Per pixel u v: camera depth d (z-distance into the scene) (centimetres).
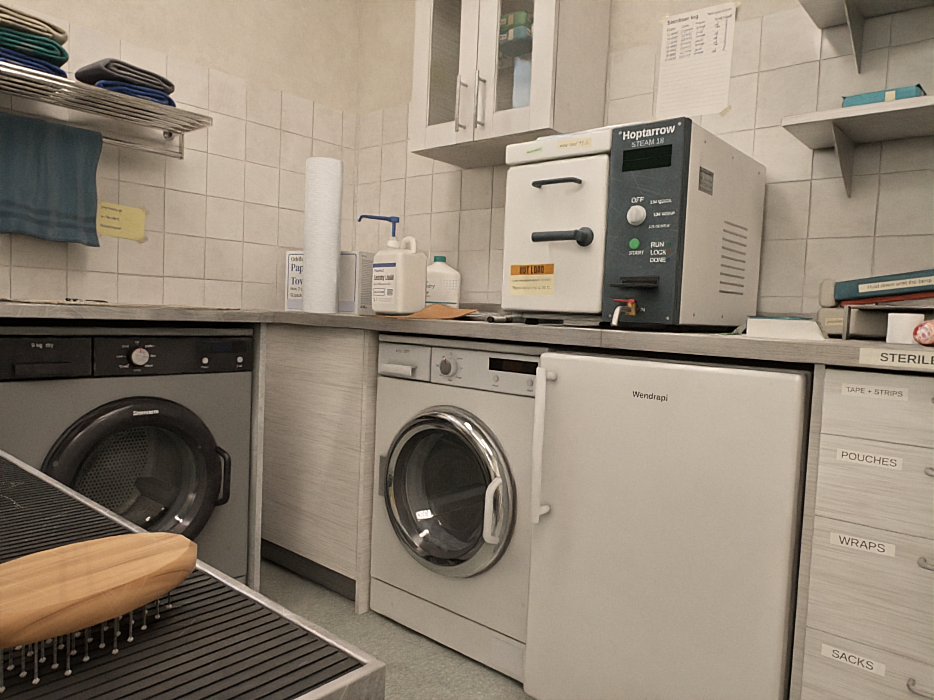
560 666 149.0
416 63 221.2
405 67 268.4
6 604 24.3
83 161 198.7
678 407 130.2
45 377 154.5
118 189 217.3
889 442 109.7
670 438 131.4
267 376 231.3
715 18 186.4
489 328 161.4
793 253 174.3
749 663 122.1
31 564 27.9
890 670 110.0
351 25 283.3
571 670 147.2
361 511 199.7
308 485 216.8
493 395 169.3
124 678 25.5
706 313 150.6
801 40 172.3
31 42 176.0
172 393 177.7
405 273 210.2
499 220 237.5
